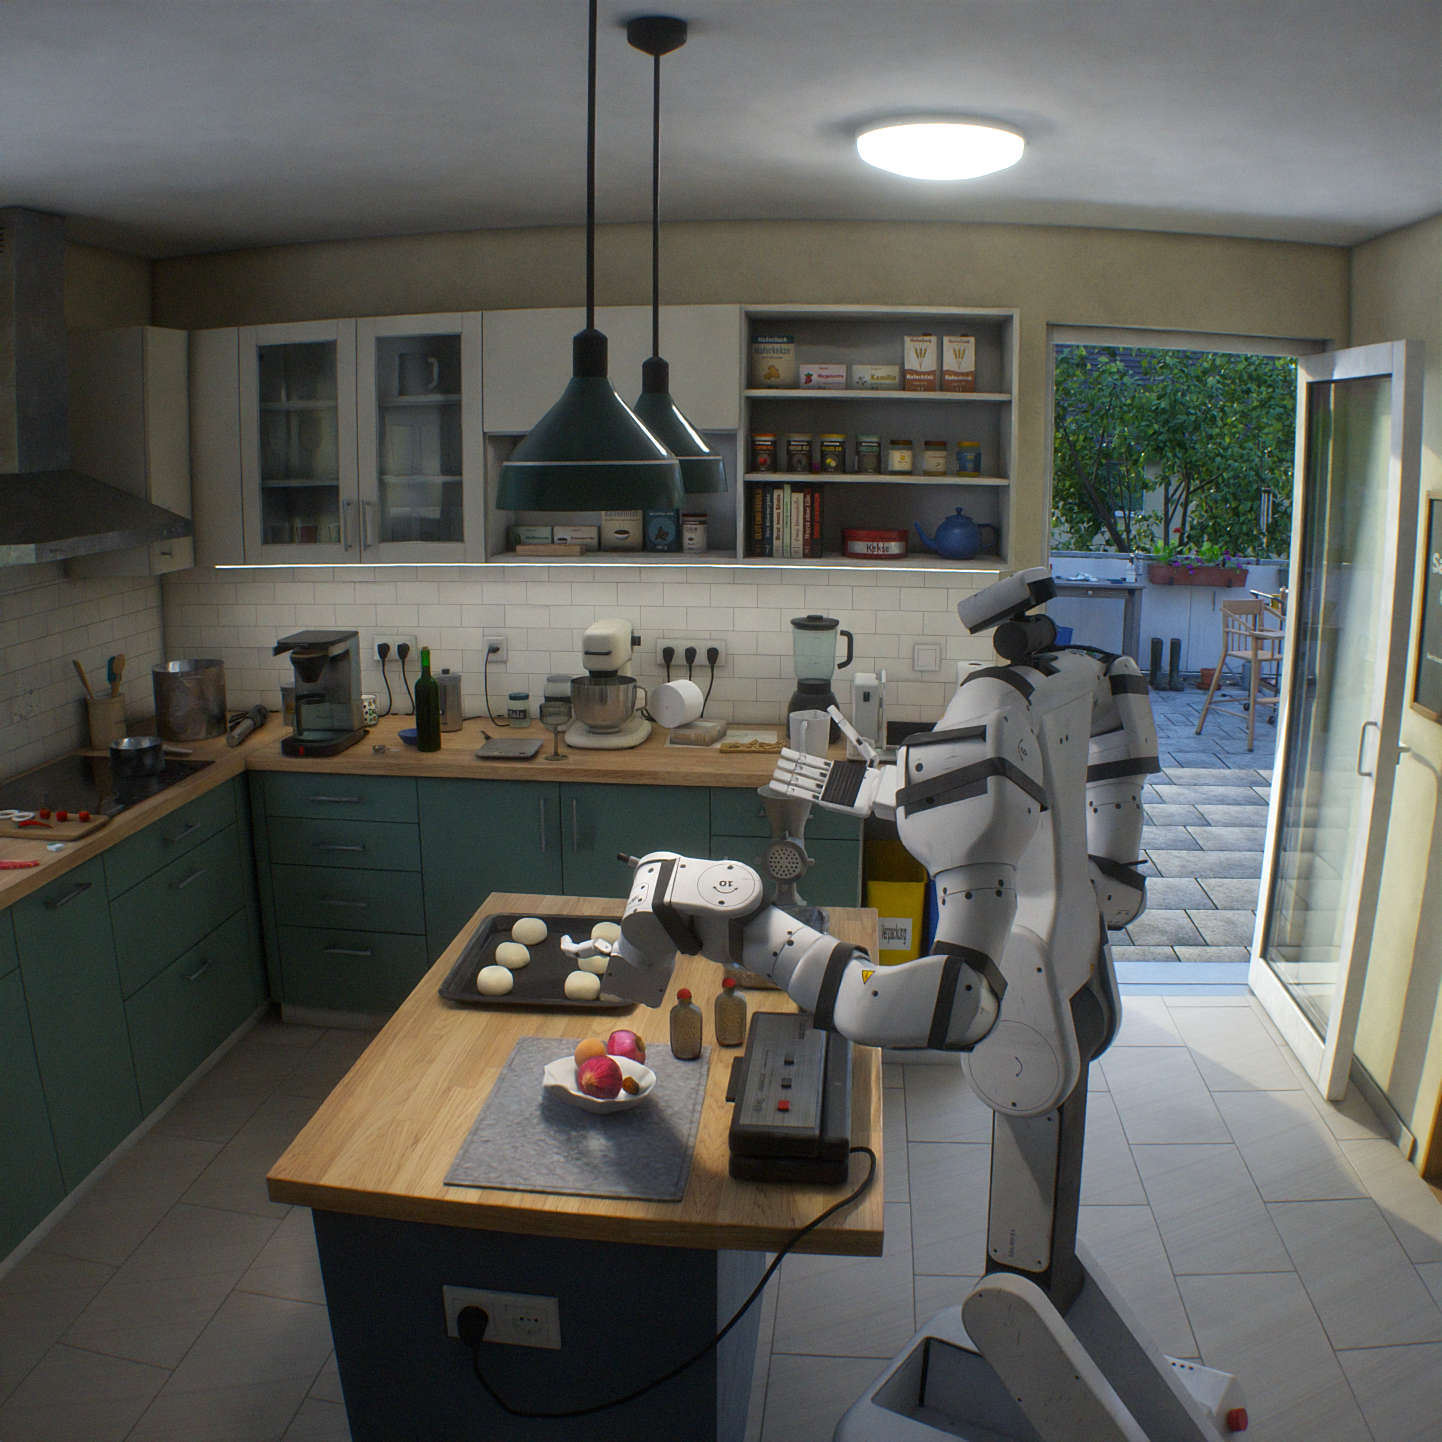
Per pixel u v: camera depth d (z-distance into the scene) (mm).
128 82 2005
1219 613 9848
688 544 3905
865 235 3778
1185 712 8822
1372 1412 2146
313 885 3789
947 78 2195
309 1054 3770
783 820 2419
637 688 4157
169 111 2232
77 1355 2316
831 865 3594
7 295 2959
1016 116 2442
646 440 1520
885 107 2426
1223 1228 2843
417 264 3941
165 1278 2620
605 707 3760
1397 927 3297
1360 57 1805
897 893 3657
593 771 3579
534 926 2310
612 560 3758
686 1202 1502
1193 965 4438
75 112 2145
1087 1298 1761
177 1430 2141
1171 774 7121
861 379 3674
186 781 3405
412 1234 1536
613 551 3943
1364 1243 2718
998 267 3754
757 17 1879
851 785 2062
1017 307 3774
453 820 3691
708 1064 1862
